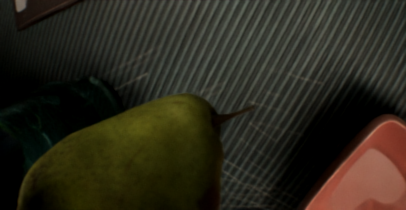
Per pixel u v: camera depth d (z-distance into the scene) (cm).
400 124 13.5
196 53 20.6
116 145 7.4
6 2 24.1
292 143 20.7
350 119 19.0
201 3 19.4
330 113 19.3
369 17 16.5
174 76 21.6
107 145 7.5
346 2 16.7
